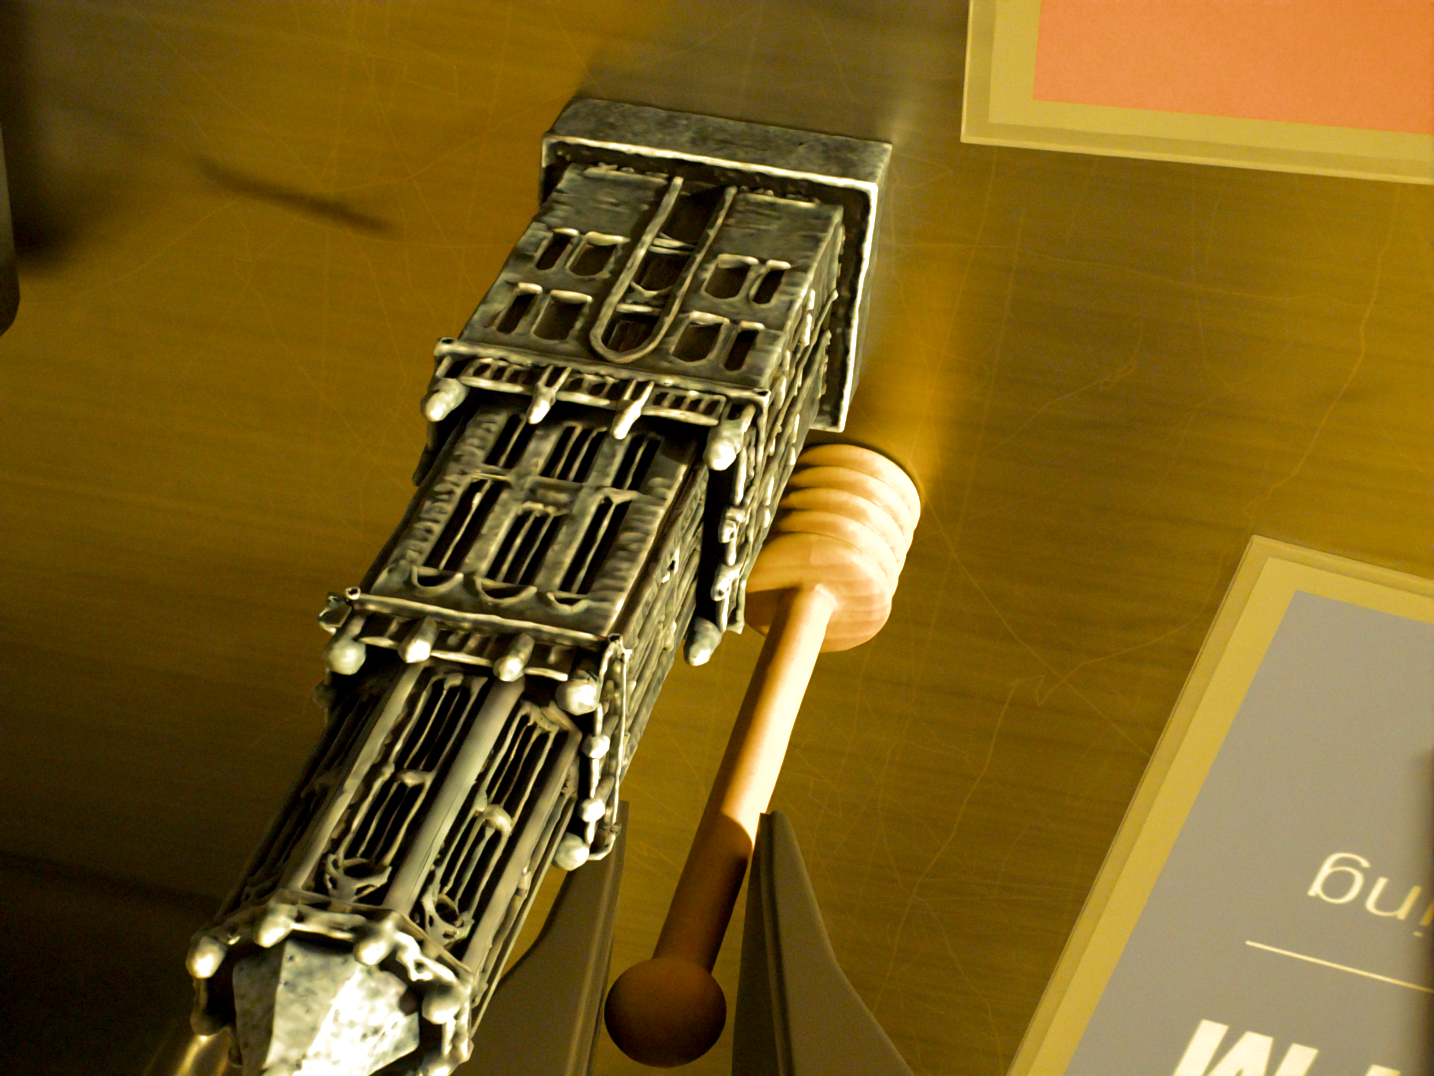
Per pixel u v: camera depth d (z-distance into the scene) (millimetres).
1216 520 349
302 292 356
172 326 364
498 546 260
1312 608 354
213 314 362
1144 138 316
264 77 336
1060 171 321
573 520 263
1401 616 352
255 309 360
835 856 403
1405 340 326
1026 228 327
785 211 314
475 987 226
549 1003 258
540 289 294
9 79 344
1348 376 331
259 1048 215
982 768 385
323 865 223
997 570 362
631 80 325
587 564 258
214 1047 381
